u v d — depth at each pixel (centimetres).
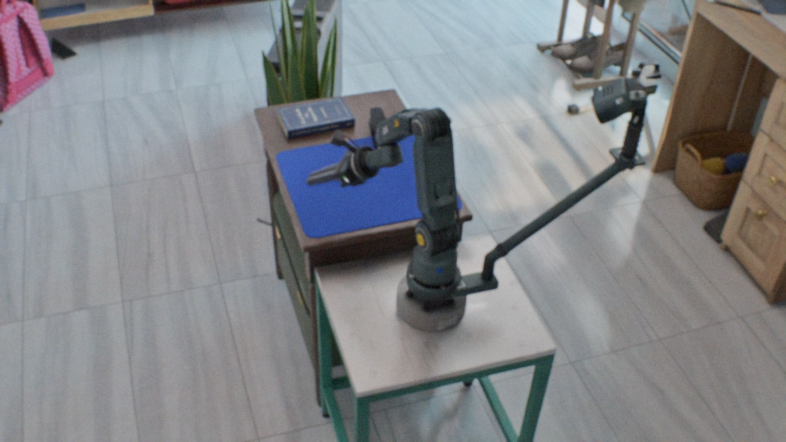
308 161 200.7
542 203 289.1
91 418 211.8
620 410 220.6
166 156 302.6
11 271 252.8
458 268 170.3
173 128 316.9
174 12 364.7
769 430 216.0
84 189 285.9
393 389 159.7
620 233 278.1
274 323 241.0
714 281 261.2
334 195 190.8
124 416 212.9
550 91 348.3
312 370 228.0
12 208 276.5
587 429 215.5
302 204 187.9
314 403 219.3
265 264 260.1
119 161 299.3
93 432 208.4
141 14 358.4
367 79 350.0
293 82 239.9
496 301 177.3
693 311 250.5
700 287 258.9
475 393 223.8
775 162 237.9
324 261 184.2
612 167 164.3
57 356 227.4
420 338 168.4
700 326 245.7
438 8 406.0
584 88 348.5
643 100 154.2
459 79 352.9
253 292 250.4
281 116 211.6
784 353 237.8
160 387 221.0
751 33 235.8
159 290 249.4
